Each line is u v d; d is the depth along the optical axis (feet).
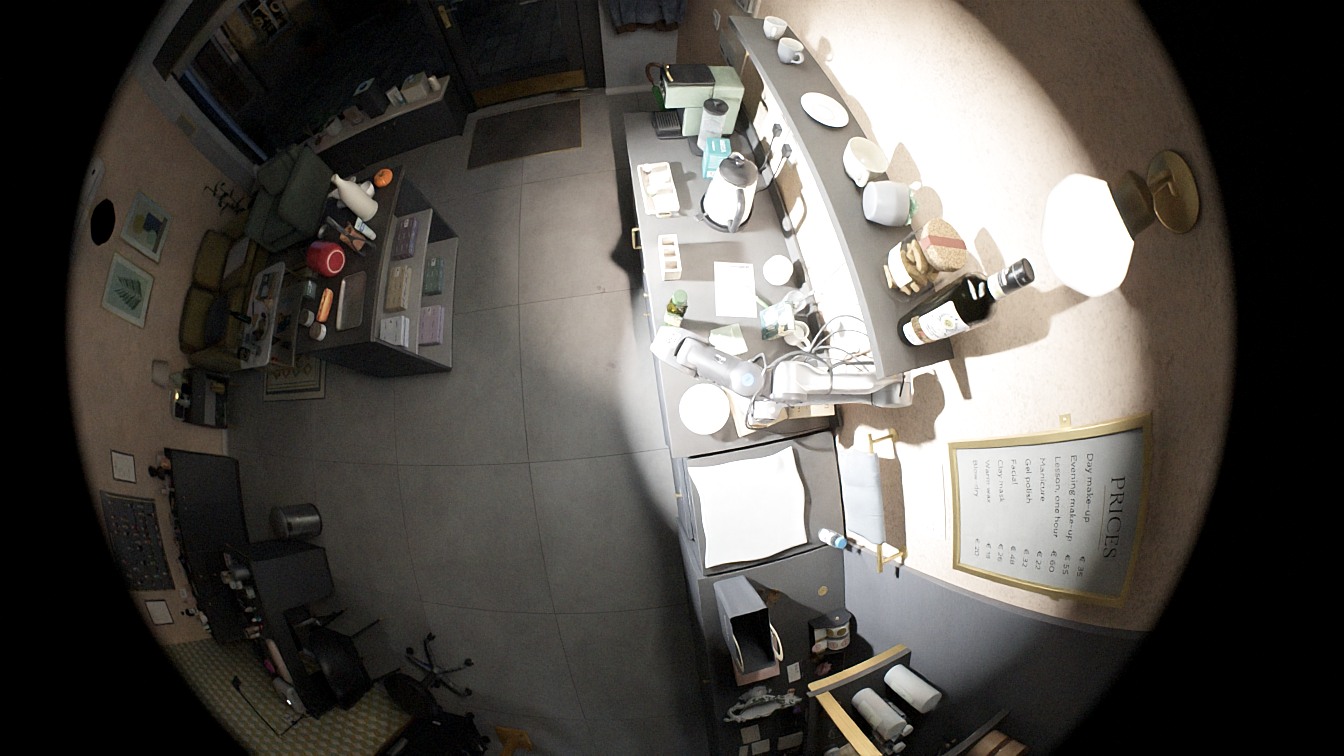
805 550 2.854
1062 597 0.484
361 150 7.076
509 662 4.590
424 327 5.915
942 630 1.266
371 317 3.785
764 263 3.674
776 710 2.243
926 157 1.573
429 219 5.542
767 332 3.341
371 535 5.176
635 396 6.184
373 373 5.430
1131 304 0.445
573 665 4.662
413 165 7.717
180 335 3.605
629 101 8.248
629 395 6.187
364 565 4.941
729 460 3.116
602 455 5.888
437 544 5.268
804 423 3.211
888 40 1.477
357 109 6.078
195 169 3.650
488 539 5.374
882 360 1.615
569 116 8.059
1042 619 0.543
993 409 1.313
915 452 1.996
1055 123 0.638
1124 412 0.466
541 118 8.053
